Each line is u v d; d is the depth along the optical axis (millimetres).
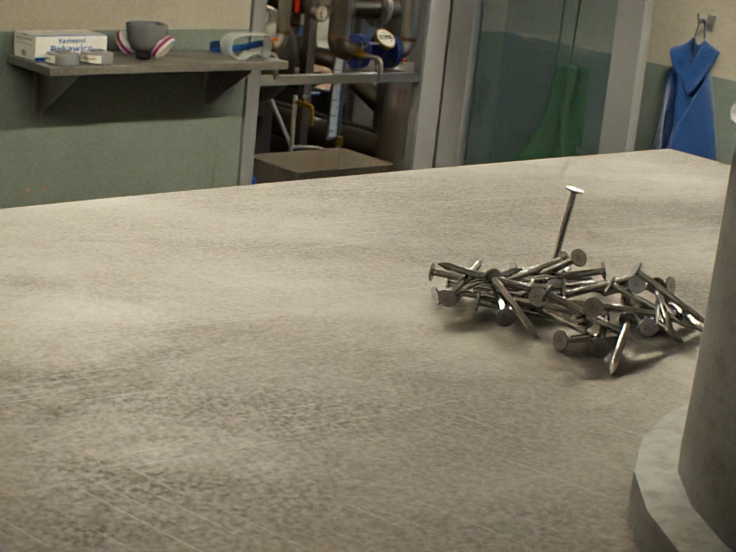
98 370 436
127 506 344
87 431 388
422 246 631
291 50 6871
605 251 658
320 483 370
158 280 538
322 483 370
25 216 614
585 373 480
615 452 411
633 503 362
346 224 658
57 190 3586
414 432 412
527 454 404
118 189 3721
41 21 3407
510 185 789
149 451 379
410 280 574
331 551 332
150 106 3715
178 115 3788
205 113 3851
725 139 3987
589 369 485
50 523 330
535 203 748
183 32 3719
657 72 4147
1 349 444
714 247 691
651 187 830
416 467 387
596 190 802
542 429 425
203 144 3877
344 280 564
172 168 3826
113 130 3654
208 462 376
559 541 349
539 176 825
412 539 343
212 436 394
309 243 616
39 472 358
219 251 588
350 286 557
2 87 3385
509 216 710
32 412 396
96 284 525
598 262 636
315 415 418
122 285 527
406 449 399
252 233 624
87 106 3576
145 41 3431
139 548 323
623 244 676
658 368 493
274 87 6852
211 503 351
